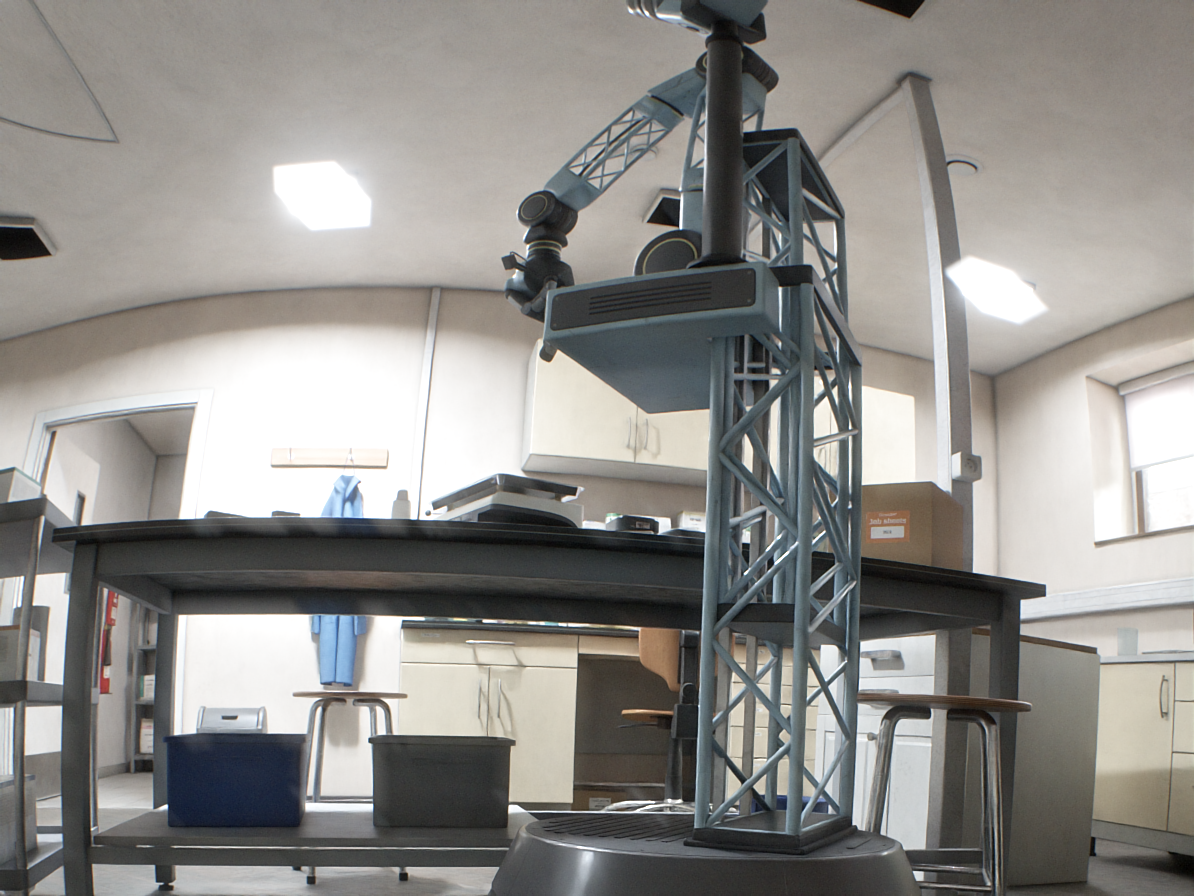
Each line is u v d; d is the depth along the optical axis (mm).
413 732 3965
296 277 3955
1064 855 3012
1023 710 1589
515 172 3131
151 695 6933
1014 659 2008
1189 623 3890
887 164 2924
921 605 1943
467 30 1951
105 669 5895
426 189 3210
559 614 2503
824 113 2575
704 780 1200
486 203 3403
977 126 2450
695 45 2132
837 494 1398
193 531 1490
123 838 1597
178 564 1535
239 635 4282
